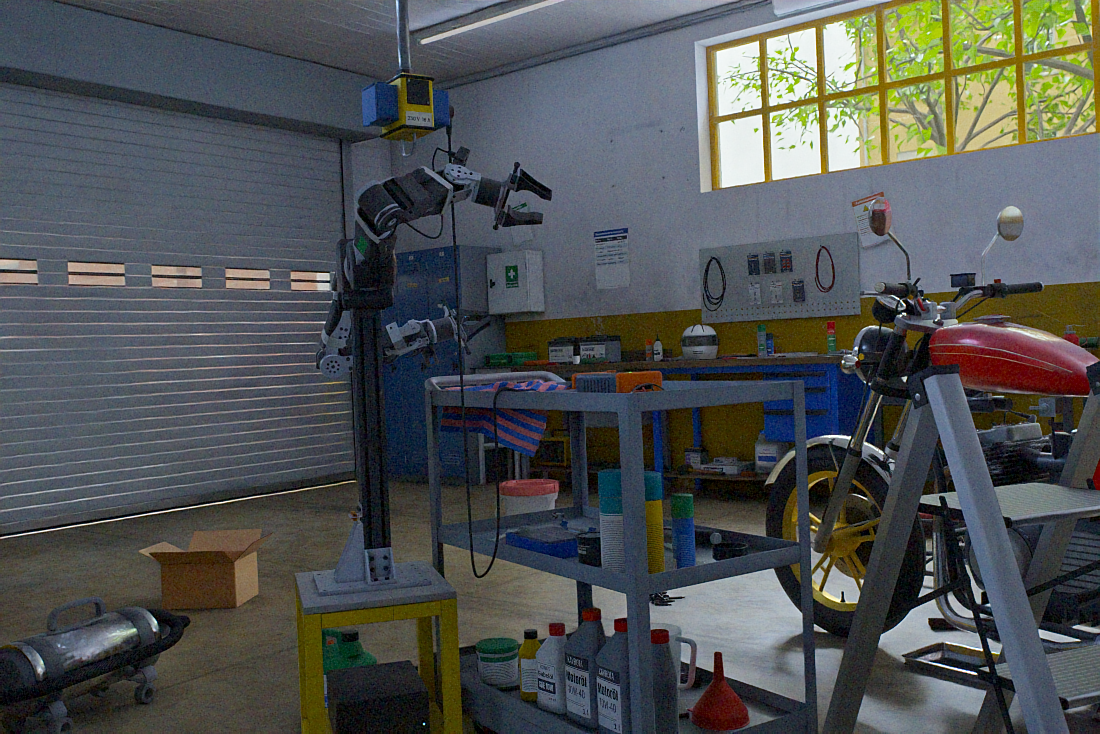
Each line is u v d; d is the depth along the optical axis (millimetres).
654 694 1931
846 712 1788
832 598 3432
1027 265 5740
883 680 2948
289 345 7916
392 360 2574
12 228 6332
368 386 2307
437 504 2534
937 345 2917
